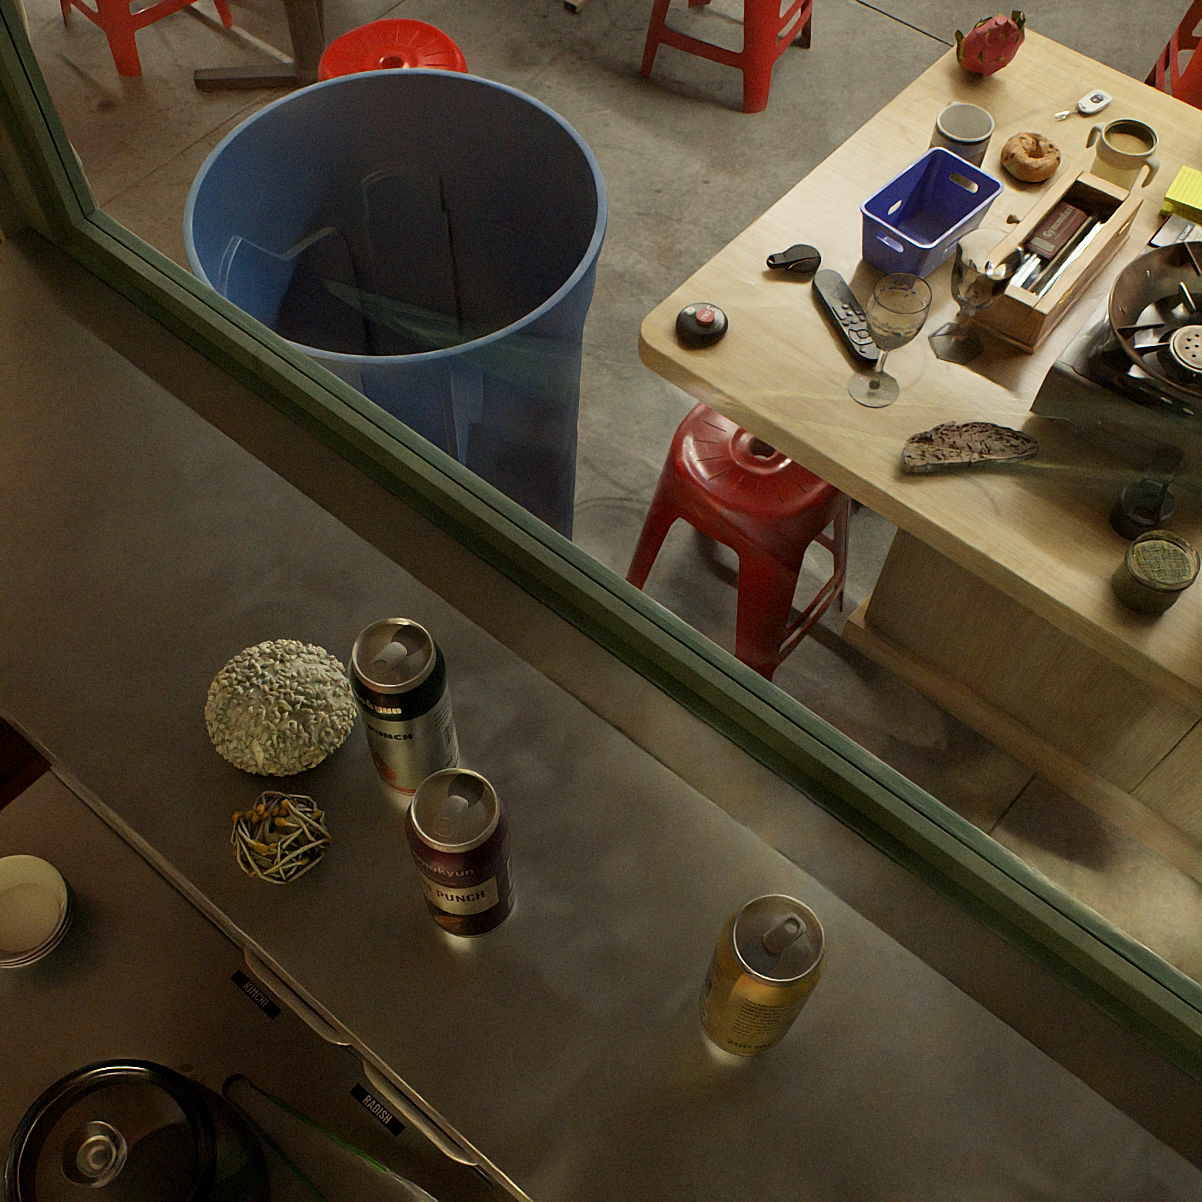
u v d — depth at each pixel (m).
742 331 1.705
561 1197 0.659
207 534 0.856
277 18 3.238
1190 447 1.503
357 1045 0.720
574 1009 0.704
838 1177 0.661
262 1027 1.163
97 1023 1.168
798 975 0.576
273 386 0.913
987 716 2.219
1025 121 1.885
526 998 0.707
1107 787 2.144
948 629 2.159
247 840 0.728
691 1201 0.657
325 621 0.822
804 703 2.308
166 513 0.864
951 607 2.113
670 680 0.798
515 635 0.815
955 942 0.717
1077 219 1.730
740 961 0.577
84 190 0.951
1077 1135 0.668
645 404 2.635
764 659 2.186
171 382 0.918
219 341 0.923
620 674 0.800
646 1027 0.698
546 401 1.866
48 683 0.805
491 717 0.788
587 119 3.042
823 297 1.711
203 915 1.214
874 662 2.342
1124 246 1.764
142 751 0.782
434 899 0.670
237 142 1.864
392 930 0.726
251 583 0.837
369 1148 1.113
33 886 1.204
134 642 0.818
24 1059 1.154
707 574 2.440
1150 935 2.098
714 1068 0.688
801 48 3.147
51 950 1.164
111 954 1.198
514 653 0.809
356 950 0.721
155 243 2.877
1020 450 1.587
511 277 2.171
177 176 2.976
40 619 0.827
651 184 2.935
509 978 0.712
